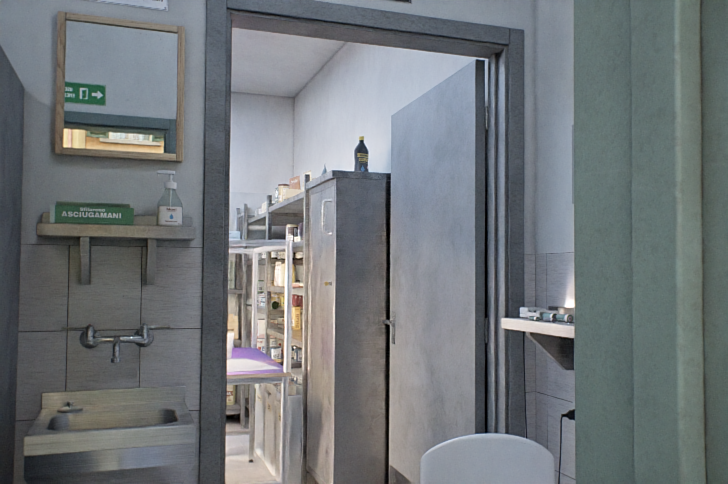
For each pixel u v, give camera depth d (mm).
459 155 2785
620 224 299
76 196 2066
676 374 252
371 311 3571
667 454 255
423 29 2436
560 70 2447
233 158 6209
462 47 2542
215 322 2169
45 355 2025
